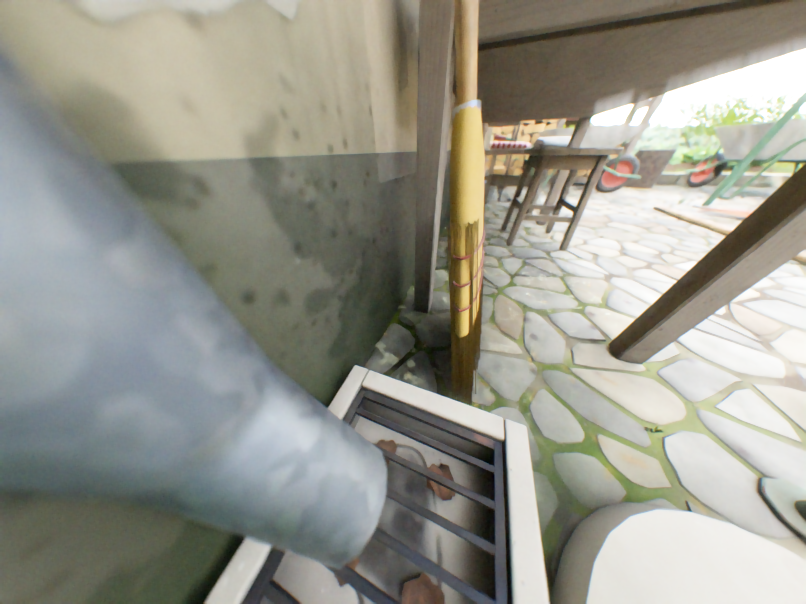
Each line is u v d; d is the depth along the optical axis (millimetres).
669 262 911
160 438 73
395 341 556
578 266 894
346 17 232
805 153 1659
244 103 157
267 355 224
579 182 2690
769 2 220
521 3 249
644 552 225
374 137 337
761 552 225
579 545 250
